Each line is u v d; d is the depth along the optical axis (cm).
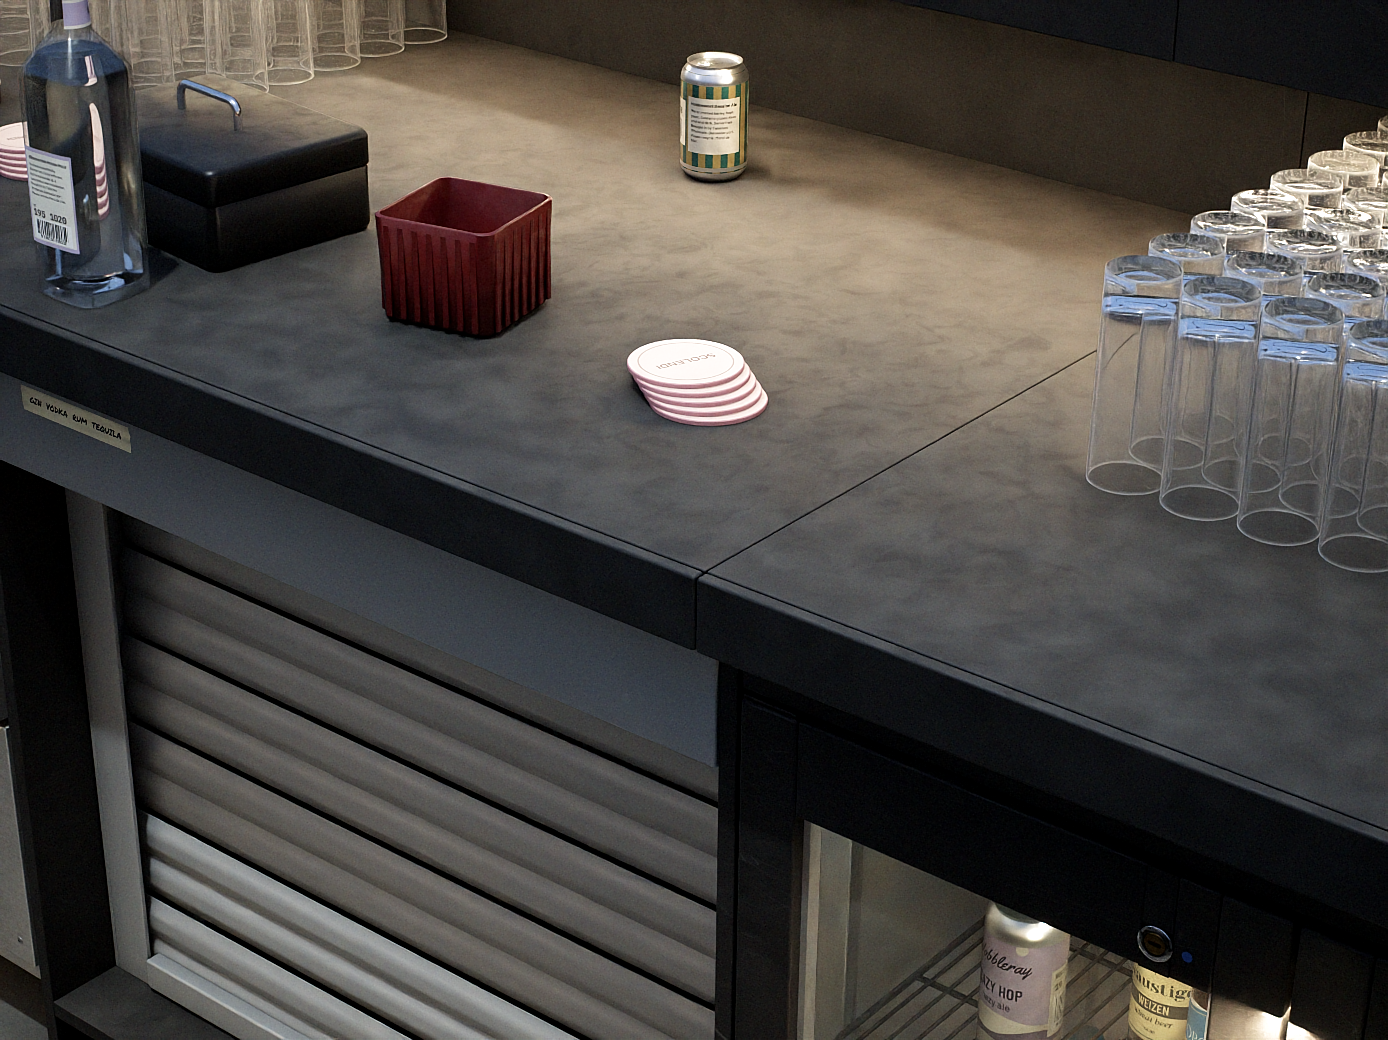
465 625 209.2
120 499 233.4
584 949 233.2
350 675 243.0
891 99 269.1
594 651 200.6
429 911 245.3
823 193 255.5
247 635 251.1
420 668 238.2
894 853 187.9
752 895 198.8
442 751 238.3
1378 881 156.1
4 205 250.5
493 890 239.2
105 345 220.1
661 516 192.2
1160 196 252.9
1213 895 170.9
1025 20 224.9
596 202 252.6
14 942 275.5
